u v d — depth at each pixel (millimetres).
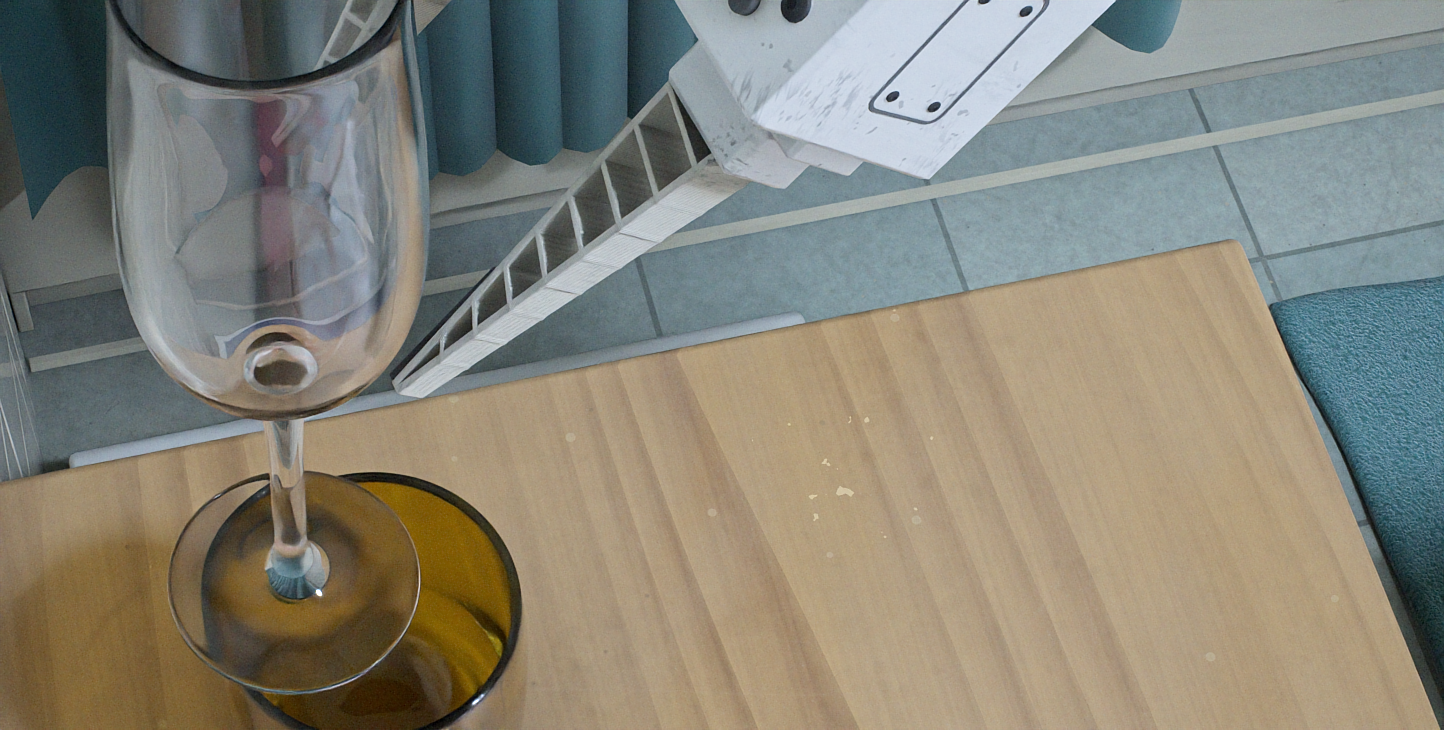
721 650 819
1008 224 1893
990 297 885
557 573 828
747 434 855
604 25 1553
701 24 486
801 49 472
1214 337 883
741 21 480
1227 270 896
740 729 806
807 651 820
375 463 843
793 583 831
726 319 1842
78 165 1616
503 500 839
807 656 819
